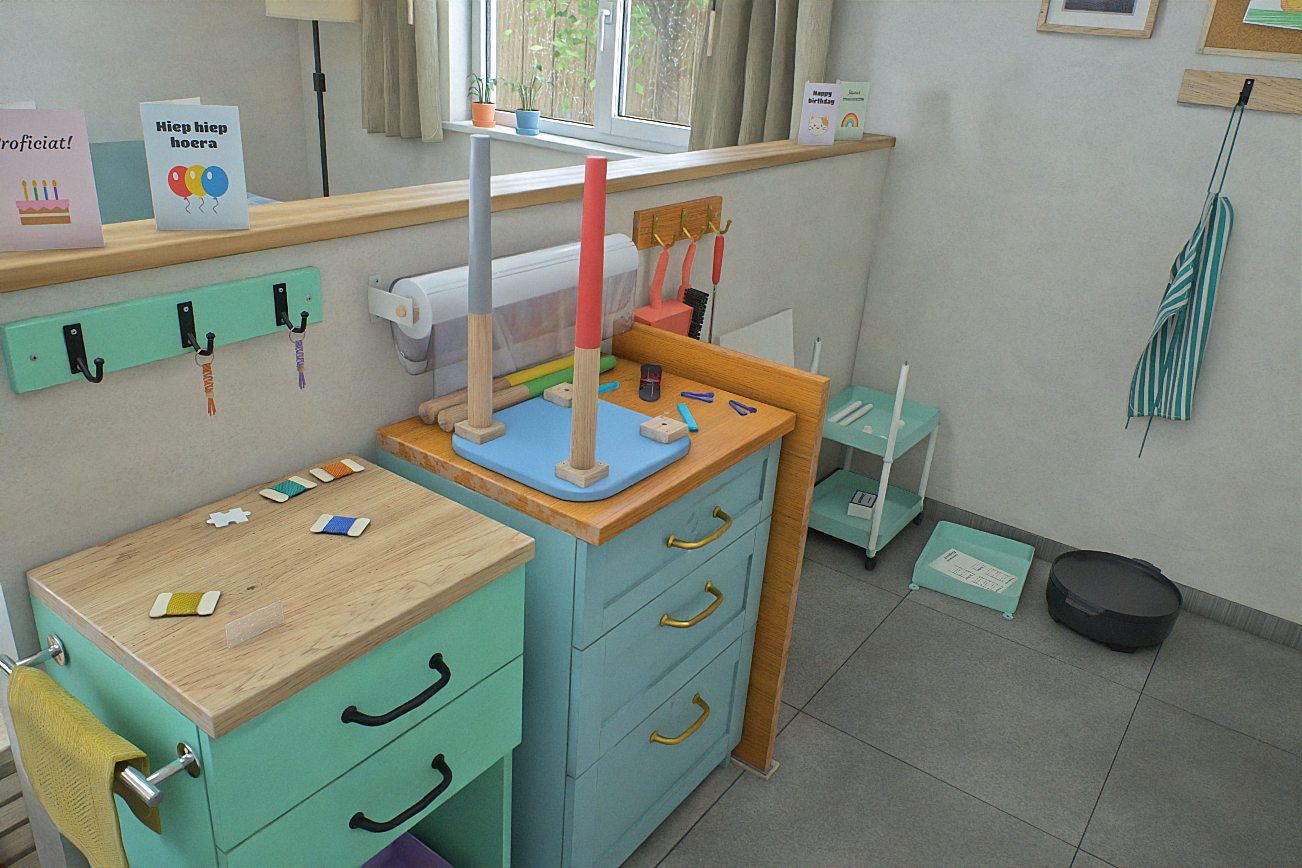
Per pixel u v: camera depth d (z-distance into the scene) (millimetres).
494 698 1307
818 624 2479
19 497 1090
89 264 1064
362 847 1171
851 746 2071
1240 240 2349
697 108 2986
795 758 2025
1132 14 2337
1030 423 2780
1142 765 2081
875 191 2796
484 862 1518
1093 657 2433
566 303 1600
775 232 2371
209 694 937
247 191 4181
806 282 2597
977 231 2712
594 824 1546
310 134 4309
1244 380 2430
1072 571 2607
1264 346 2383
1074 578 2574
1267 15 2181
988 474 2899
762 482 1685
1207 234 2325
